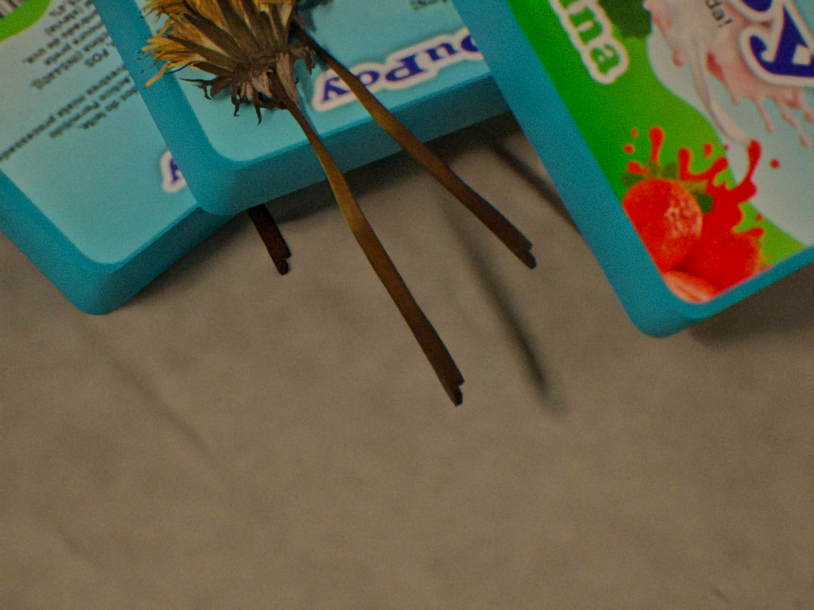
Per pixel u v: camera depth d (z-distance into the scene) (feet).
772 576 1.364
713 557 1.370
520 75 1.364
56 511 1.374
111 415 1.406
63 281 1.428
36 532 1.367
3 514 1.372
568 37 1.347
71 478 1.385
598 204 1.347
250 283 1.454
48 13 1.470
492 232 1.347
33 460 1.390
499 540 1.372
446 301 1.451
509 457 1.399
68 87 1.445
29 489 1.381
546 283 1.459
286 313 1.444
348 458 1.396
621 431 1.409
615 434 1.408
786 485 1.394
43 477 1.385
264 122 1.374
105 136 1.431
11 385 1.415
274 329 1.438
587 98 1.341
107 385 1.416
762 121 1.356
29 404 1.409
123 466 1.390
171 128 1.405
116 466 1.390
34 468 1.388
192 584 1.353
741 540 1.375
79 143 1.427
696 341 1.441
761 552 1.372
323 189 1.490
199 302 1.447
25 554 1.360
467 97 1.412
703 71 1.357
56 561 1.358
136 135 1.432
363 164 1.433
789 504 1.388
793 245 1.342
